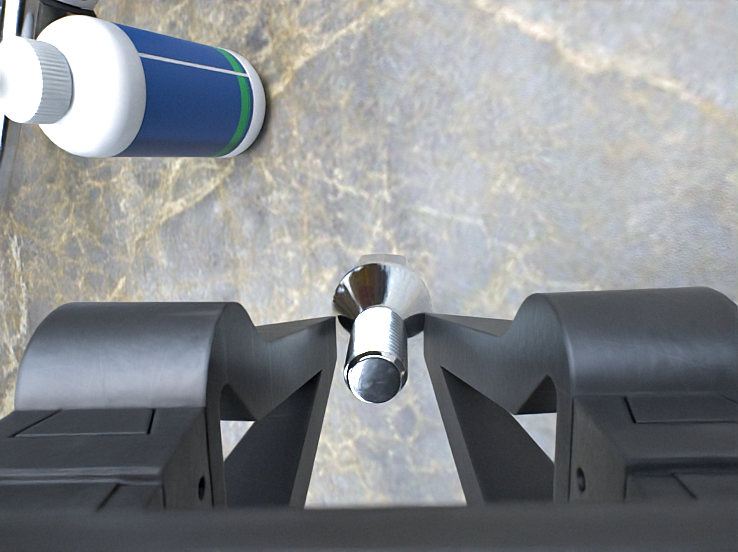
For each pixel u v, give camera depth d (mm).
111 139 177
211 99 202
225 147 223
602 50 163
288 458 97
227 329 64
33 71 157
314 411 109
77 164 315
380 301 123
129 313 63
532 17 173
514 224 180
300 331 98
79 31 168
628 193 161
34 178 341
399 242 204
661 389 57
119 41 172
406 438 207
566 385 58
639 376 57
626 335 58
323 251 223
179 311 62
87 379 58
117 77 169
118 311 63
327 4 215
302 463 99
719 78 147
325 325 120
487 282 186
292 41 225
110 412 56
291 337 92
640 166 159
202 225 261
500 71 179
